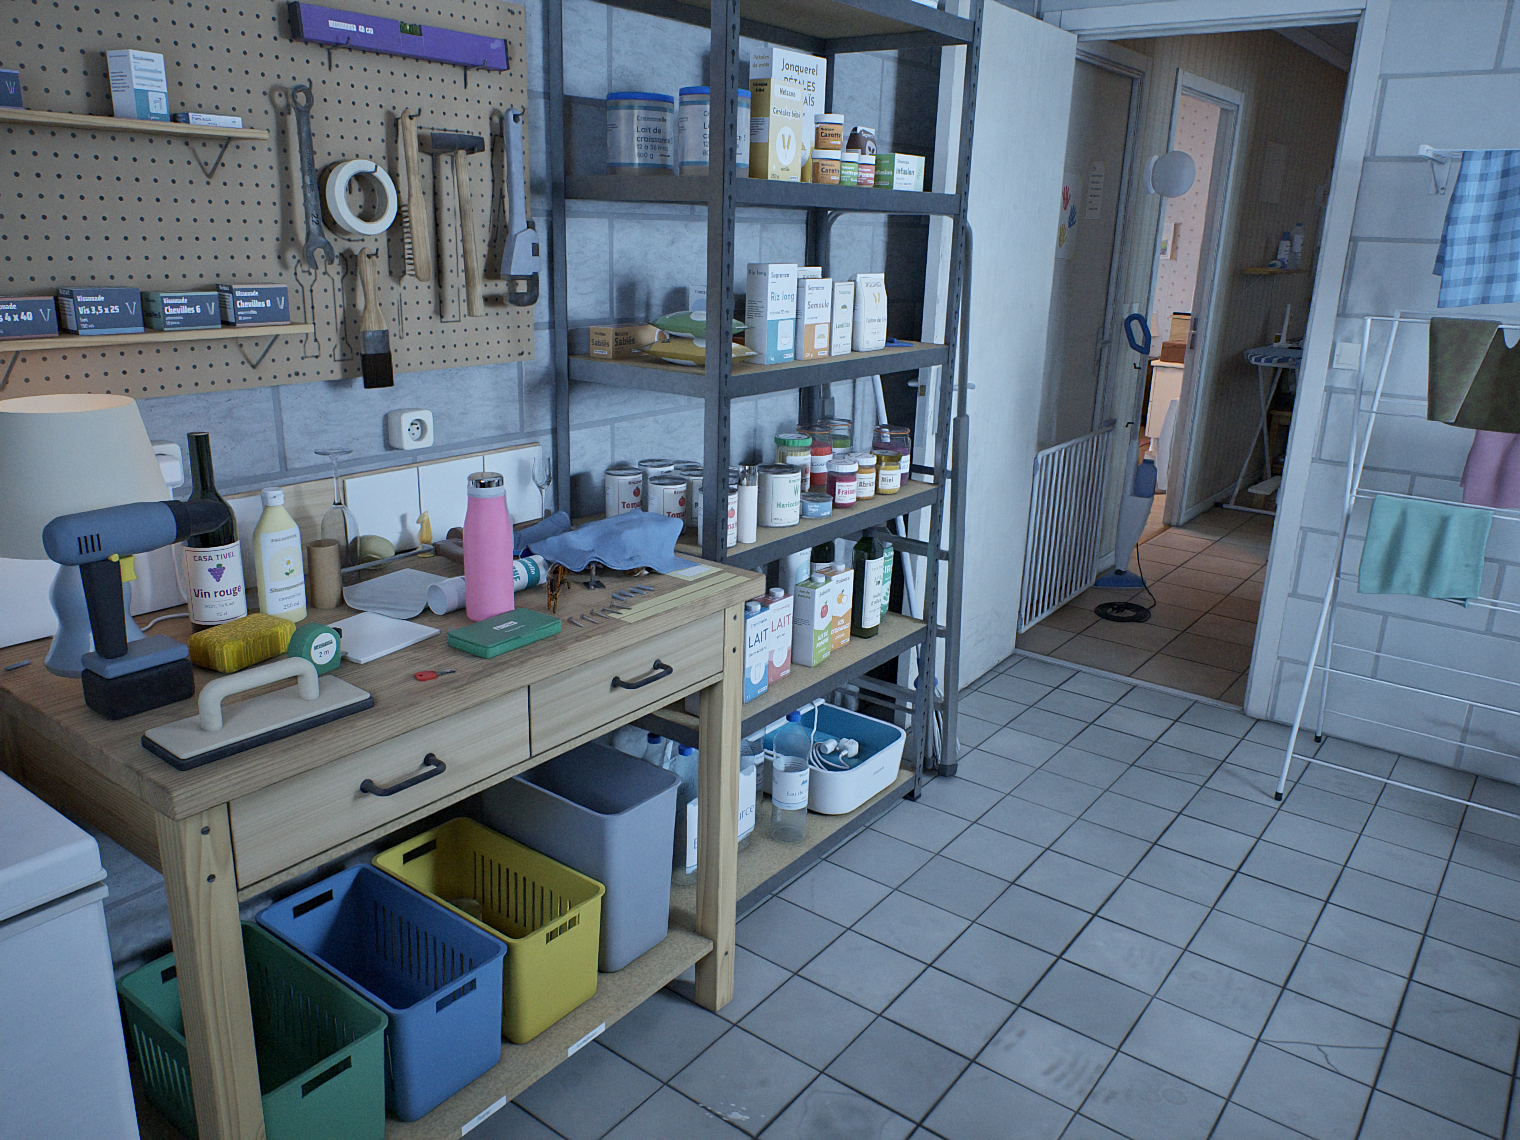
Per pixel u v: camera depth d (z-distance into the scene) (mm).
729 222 1959
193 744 1254
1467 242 2801
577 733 1721
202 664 1498
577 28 2153
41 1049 1155
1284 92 5974
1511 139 2925
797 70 2405
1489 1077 2096
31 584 1560
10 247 1455
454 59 1879
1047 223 3600
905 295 3308
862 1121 1948
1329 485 3361
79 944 1165
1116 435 4969
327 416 1895
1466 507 2995
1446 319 2648
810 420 3013
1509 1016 2263
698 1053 2095
